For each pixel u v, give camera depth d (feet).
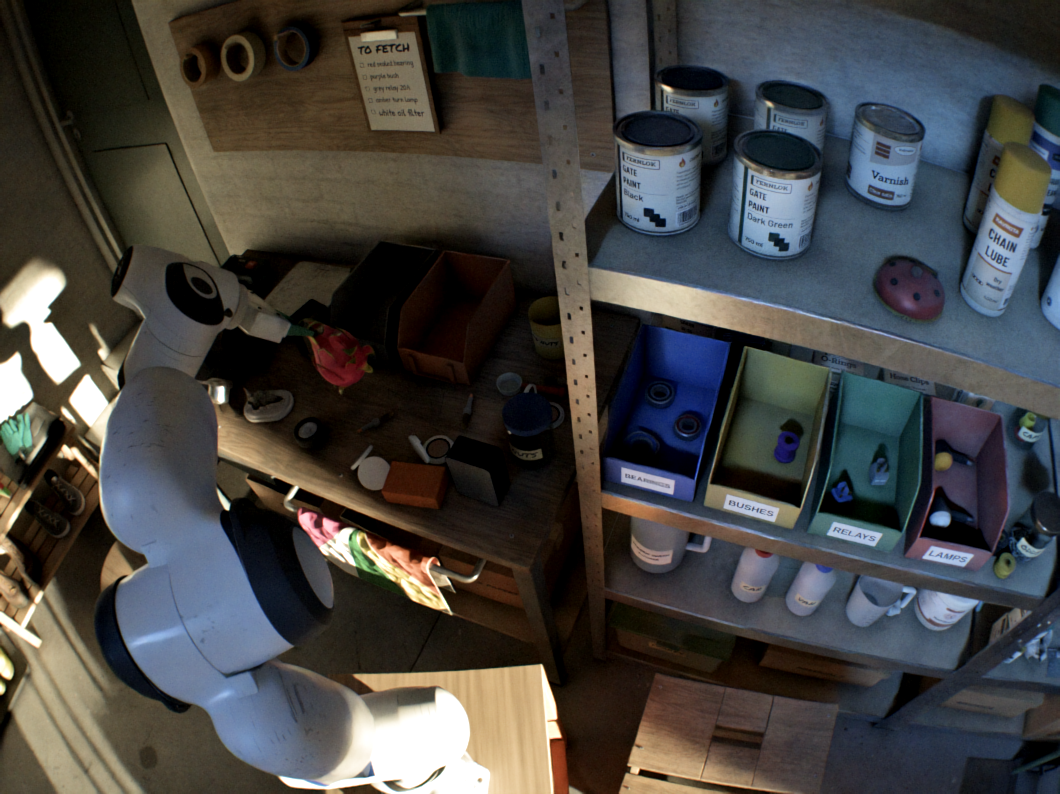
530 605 4.026
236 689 1.378
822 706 3.730
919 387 3.317
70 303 6.883
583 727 5.209
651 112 2.253
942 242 2.189
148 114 4.986
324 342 3.207
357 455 3.893
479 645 5.849
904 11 2.143
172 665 1.291
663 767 3.661
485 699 3.291
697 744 3.731
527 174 3.892
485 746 3.108
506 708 3.245
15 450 5.775
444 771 2.628
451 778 2.706
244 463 4.241
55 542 6.439
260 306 2.777
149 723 5.370
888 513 3.005
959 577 2.690
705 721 3.830
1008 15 1.825
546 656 4.852
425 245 4.743
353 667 5.790
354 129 4.037
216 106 4.304
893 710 4.501
